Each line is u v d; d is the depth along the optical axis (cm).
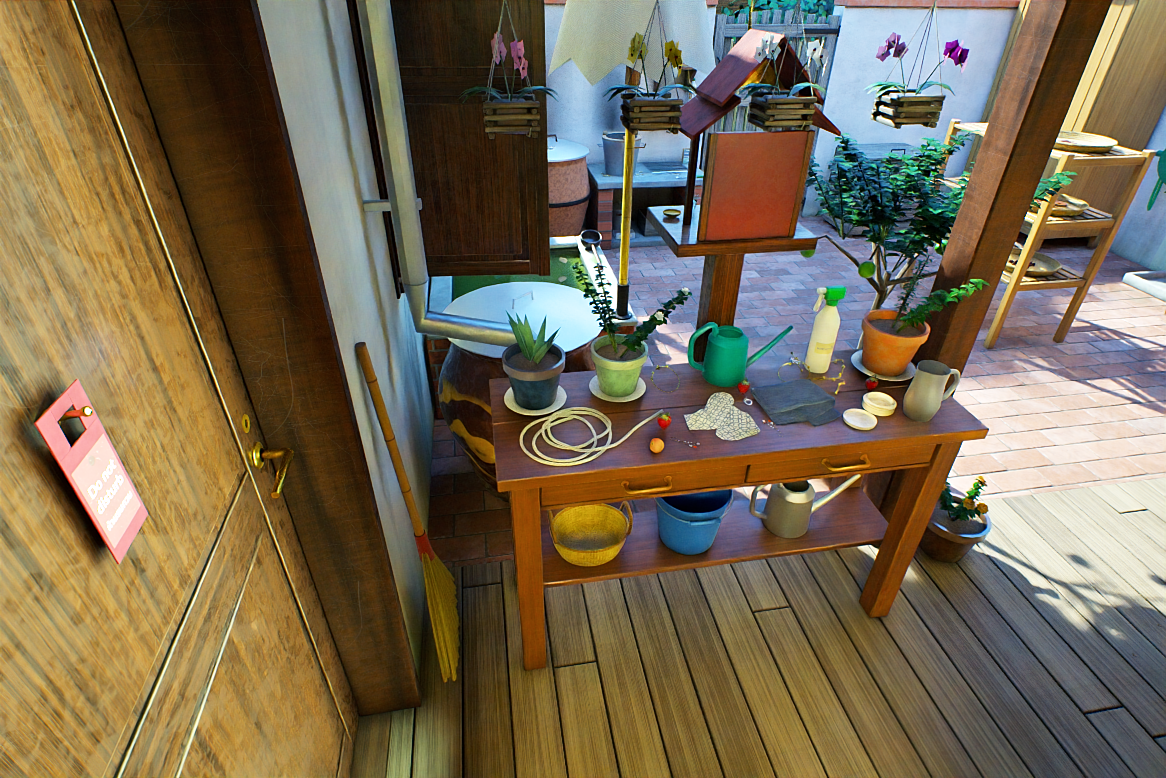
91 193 74.8
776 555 190.7
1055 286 342.2
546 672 188.7
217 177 95.4
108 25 80.8
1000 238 171.7
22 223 63.1
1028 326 382.3
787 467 161.4
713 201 176.9
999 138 161.8
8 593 57.4
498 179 193.3
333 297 121.0
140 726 75.3
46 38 69.1
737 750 170.4
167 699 81.4
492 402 168.4
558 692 183.6
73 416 64.0
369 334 154.0
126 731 73.4
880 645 197.8
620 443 154.3
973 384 326.6
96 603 69.4
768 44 147.2
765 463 159.2
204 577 94.0
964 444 284.4
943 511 226.8
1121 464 273.9
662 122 140.6
